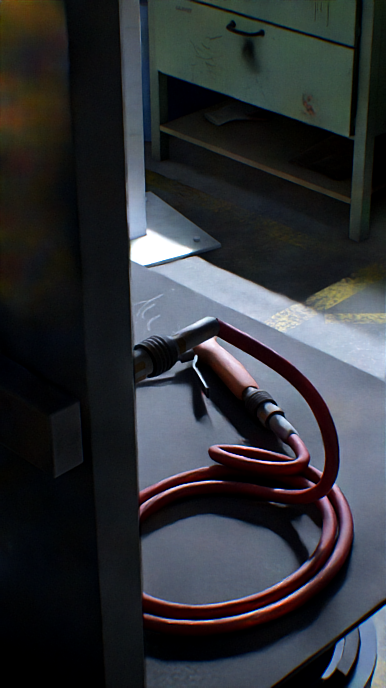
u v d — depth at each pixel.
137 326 1.733
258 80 3.873
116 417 0.912
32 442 0.897
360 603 1.293
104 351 0.880
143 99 4.400
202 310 1.766
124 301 0.876
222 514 1.408
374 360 3.322
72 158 0.801
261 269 3.723
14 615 1.079
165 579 1.324
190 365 1.653
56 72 0.782
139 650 1.030
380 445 1.509
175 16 4.018
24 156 0.835
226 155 4.107
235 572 1.332
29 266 0.877
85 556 0.964
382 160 4.002
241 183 4.196
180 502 1.426
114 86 0.802
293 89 3.790
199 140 4.170
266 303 3.564
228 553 1.356
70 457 0.898
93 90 0.791
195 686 1.204
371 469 1.471
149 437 1.526
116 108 0.809
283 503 1.423
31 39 0.787
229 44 3.902
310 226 3.942
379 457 1.490
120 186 0.835
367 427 1.538
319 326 3.462
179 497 1.420
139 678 1.043
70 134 0.794
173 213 3.995
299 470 1.436
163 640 1.253
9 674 1.126
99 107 0.799
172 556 1.353
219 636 1.257
